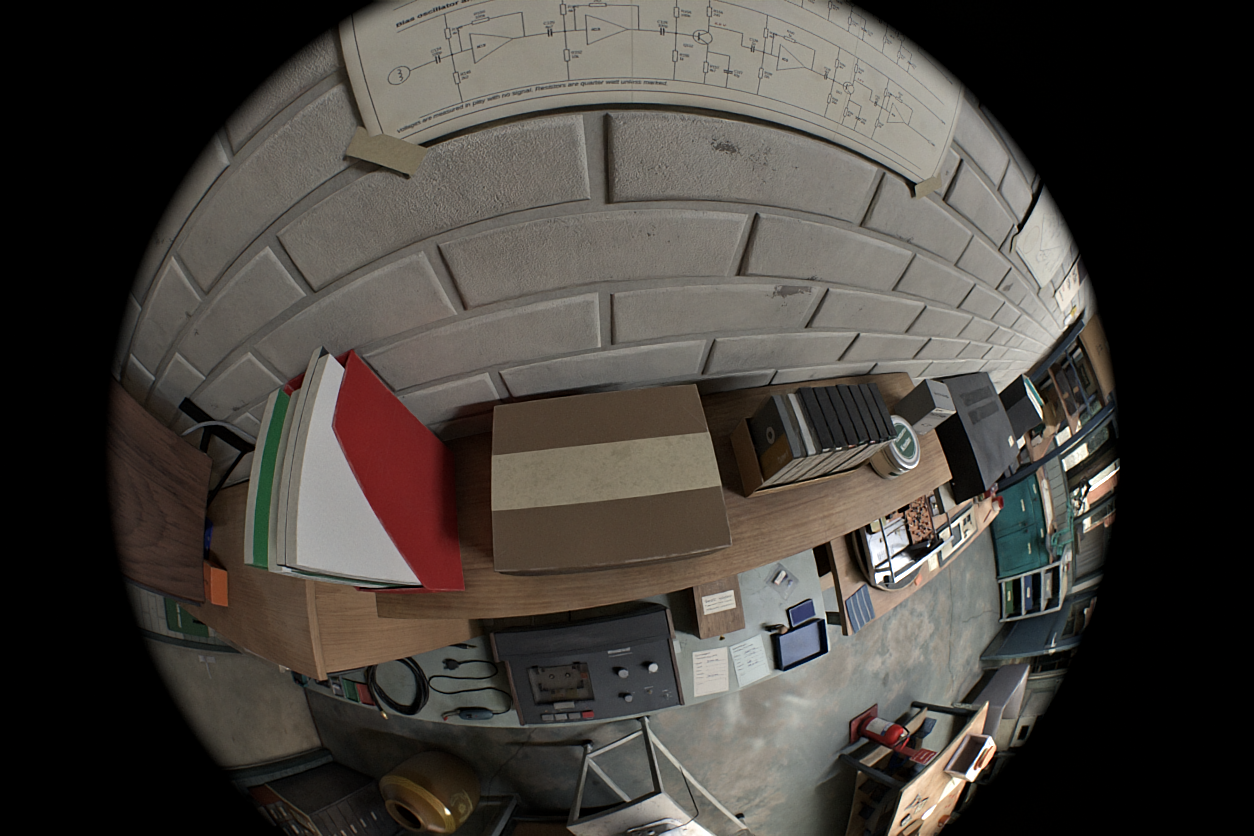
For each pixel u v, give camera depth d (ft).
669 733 4.324
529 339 0.902
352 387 0.623
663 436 0.918
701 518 0.828
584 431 0.927
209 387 0.498
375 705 2.229
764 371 1.298
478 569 1.086
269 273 0.378
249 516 0.399
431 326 0.770
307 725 3.249
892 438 0.893
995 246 0.435
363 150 0.270
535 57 0.218
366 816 1.834
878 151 0.336
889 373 1.426
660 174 0.496
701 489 0.858
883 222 0.554
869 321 1.008
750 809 3.249
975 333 1.082
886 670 4.286
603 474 0.877
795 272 0.777
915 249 0.630
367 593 1.331
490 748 4.114
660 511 0.838
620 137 0.409
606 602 1.045
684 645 2.688
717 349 1.104
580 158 0.446
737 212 0.605
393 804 1.942
